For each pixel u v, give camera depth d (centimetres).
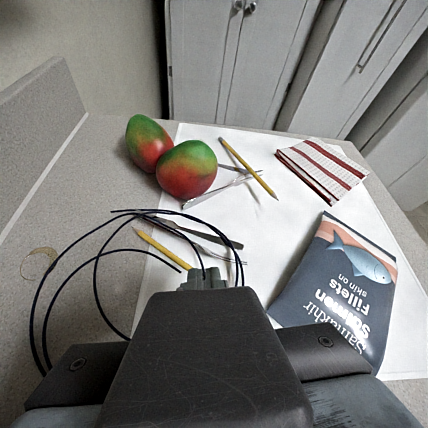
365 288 20.2
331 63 82.6
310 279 20.5
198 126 39.3
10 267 19.4
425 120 87.1
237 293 5.3
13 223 22.1
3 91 21.3
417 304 22.9
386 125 94.1
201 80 101.4
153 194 27.7
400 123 88.4
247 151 36.4
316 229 27.7
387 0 65.5
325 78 87.8
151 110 101.5
